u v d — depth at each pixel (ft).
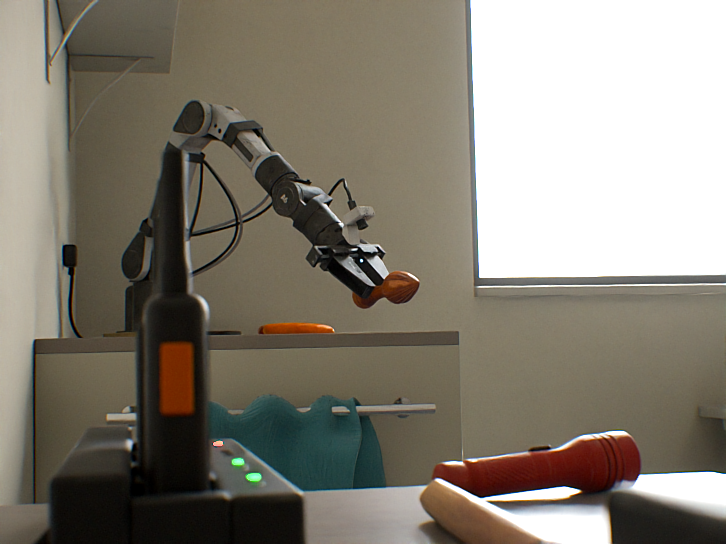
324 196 5.982
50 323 5.604
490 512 1.942
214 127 6.279
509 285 9.121
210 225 8.296
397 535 2.257
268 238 8.372
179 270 1.717
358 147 8.562
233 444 2.579
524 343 8.694
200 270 6.669
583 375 8.766
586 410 8.748
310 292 8.401
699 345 8.976
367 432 4.702
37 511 2.750
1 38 3.585
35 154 4.811
